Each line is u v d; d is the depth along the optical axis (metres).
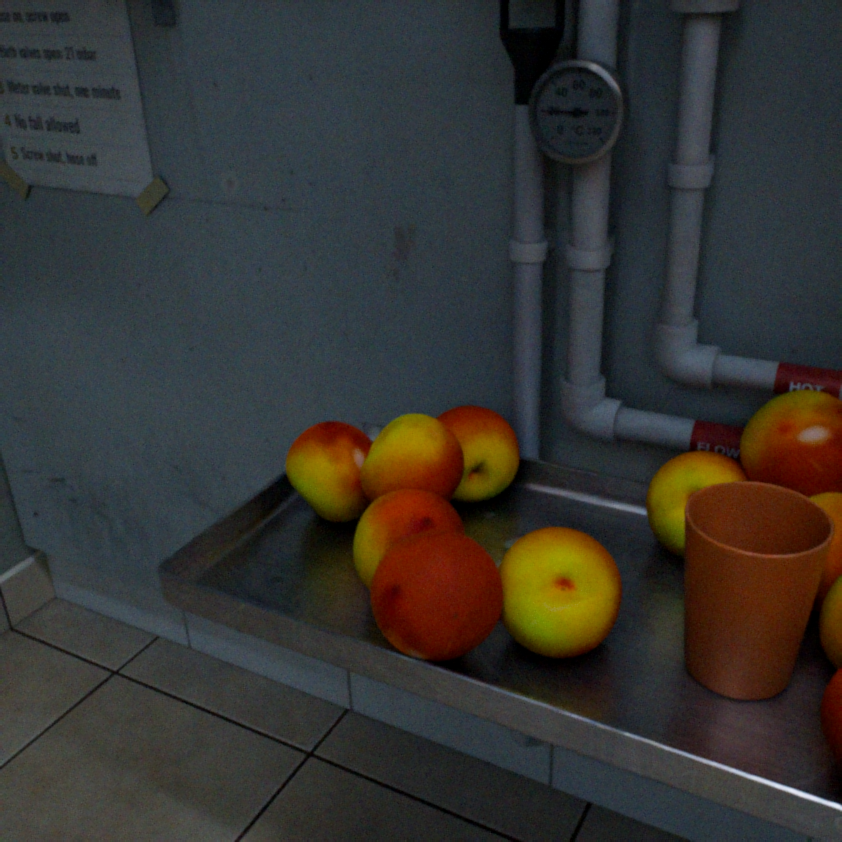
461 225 0.723
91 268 0.951
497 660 0.537
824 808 0.414
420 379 0.803
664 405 0.701
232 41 0.757
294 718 1.080
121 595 1.226
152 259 0.903
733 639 0.481
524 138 0.622
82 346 1.009
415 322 0.782
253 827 0.944
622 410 0.677
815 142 0.579
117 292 0.946
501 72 0.658
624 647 0.543
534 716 0.479
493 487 0.676
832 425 0.551
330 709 1.091
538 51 0.592
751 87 0.584
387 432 0.633
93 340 0.996
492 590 0.504
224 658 1.169
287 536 0.664
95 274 0.952
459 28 0.660
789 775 0.454
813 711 0.492
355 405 0.852
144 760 1.031
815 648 0.536
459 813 0.951
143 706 1.107
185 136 0.821
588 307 0.649
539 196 0.640
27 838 0.942
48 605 1.295
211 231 0.851
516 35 0.587
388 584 0.499
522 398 0.706
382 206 0.751
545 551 0.515
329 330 0.831
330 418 0.873
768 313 0.636
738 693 0.498
